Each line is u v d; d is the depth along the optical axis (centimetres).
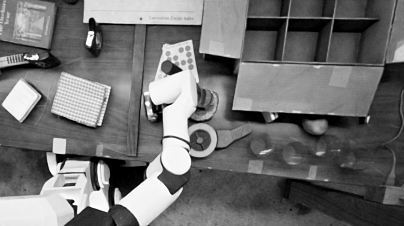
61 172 148.8
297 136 132.3
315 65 109.6
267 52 129.0
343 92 112.2
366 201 115.4
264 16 127.3
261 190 207.8
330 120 129.7
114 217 89.8
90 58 139.6
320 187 163.7
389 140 127.7
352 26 118.4
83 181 138.4
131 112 138.6
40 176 227.9
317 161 132.6
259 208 209.6
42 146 148.4
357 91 111.4
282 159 134.4
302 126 131.5
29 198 92.9
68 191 137.4
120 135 142.5
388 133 127.4
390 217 101.1
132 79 136.6
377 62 110.3
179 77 106.9
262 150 135.0
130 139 140.3
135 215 91.1
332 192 142.4
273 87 114.9
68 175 151.9
